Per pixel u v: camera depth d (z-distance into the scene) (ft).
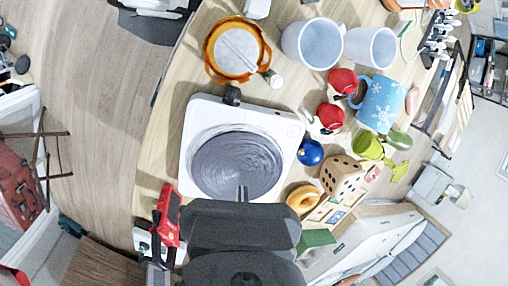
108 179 2.936
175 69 0.973
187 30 0.947
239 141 1.013
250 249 0.299
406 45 1.538
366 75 1.440
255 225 0.413
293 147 1.217
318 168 1.528
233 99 0.992
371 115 1.258
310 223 1.677
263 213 0.464
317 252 1.800
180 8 1.998
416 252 5.263
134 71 2.814
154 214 0.775
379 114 1.228
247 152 1.048
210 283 0.166
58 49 1.891
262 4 0.868
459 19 6.065
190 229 0.398
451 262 3.192
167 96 0.991
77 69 2.254
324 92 1.340
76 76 2.267
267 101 1.212
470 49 7.272
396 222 4.968
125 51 2.663
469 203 4.196
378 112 1.232
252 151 1.057
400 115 1.758
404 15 1.445
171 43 2.493
